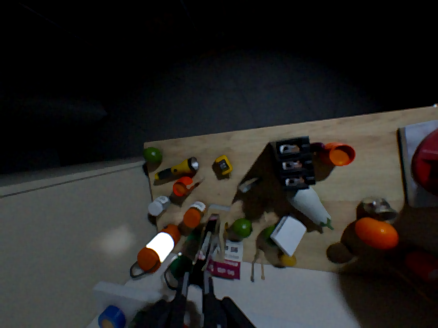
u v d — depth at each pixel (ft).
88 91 5.290
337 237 1.397
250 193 1.561
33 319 0.933
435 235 1.203
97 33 5.240
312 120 3.863
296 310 1.171
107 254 1.409
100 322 1.041
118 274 1.499
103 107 5.525
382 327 1.019
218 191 1.655
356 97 3.557
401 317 1.061
